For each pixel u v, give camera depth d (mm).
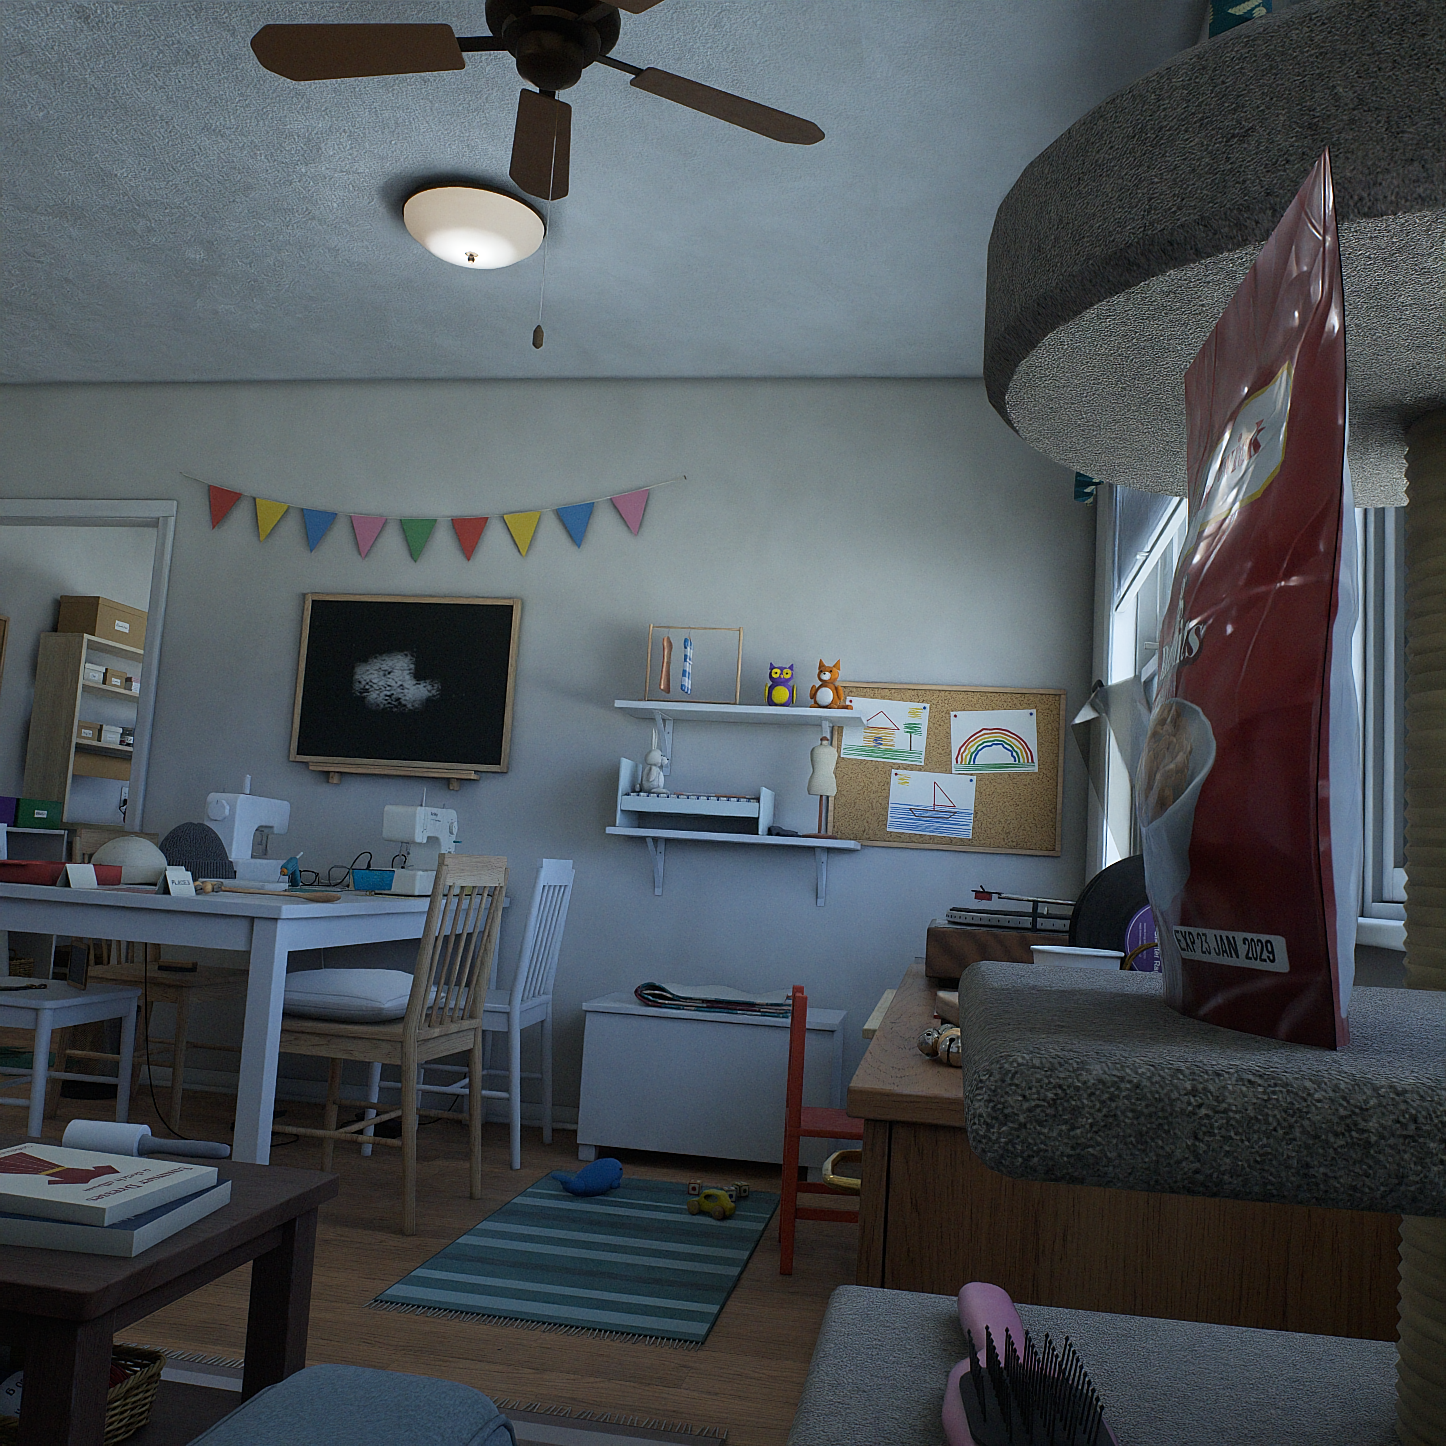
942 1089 928
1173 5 2482
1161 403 581
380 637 4644
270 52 2388
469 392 4721
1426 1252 527
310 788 4641
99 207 3565
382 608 4656
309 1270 1765
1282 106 422
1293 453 305
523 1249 2955
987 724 4262
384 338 4390
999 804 4226
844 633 4387
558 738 4510
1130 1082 242
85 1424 1300
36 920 3071
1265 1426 549
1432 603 556
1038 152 3025
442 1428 660
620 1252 2980
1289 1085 239
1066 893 4167
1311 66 418
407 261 3799
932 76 2761
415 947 4506
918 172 3147
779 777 4365
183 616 4807
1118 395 575
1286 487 305
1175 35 2571
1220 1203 879
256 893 3180
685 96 2458
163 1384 1756
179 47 2810
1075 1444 472
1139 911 1241
